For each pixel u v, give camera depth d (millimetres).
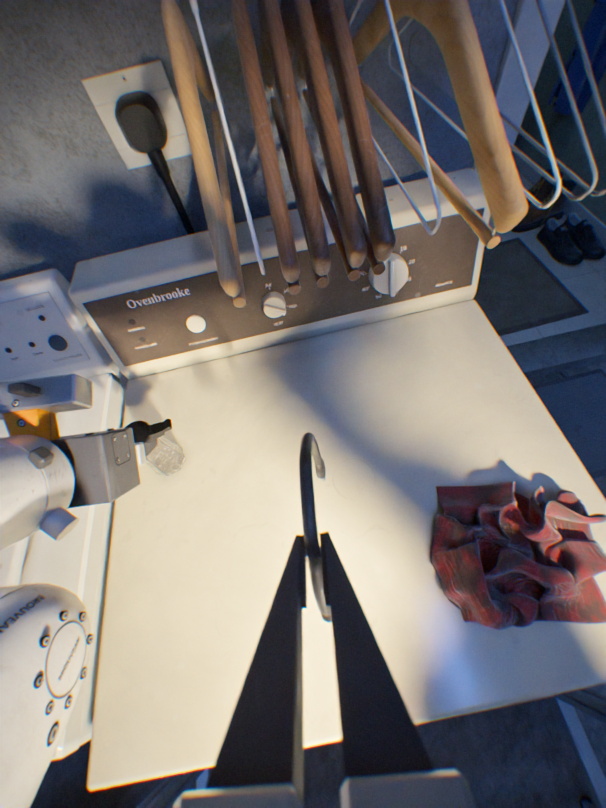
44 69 445
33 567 483
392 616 398
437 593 404
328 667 382
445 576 403
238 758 72
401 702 78
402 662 376
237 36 255
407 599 405
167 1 259
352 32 470
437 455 488
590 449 1329
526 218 1818
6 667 137
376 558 431
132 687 397
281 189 249
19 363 615
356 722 76
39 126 493
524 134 332
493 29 494
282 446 527
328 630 400
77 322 590
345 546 443
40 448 228
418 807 60
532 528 401
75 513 517
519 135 2097
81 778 1042
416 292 597
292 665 91
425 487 467
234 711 81
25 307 564
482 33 496
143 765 360
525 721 977
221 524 479
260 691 85
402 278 552
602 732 945
